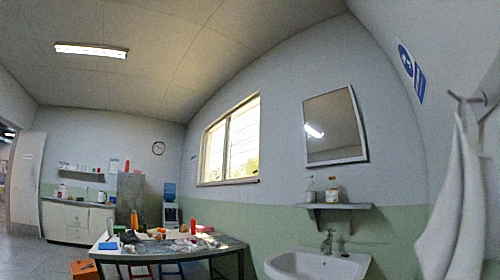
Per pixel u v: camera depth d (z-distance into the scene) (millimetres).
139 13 460
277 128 1181
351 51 689
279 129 1165
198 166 2339
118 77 1207
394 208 548
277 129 1180
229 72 1758
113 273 1039
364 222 664
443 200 107
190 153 2753
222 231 1652
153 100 2105
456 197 83
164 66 1383
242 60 1535
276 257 749
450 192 95
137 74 1336
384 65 535
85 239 1197
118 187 1762
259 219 1240
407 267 417
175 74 1607
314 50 923
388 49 404
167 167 2996
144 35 763
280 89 1186
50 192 837
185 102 2395
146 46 932
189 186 2612
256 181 1269
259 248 1210
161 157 2902
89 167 1657
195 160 2470
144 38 804
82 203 1251
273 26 992
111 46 645
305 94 998
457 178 84
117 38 598
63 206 926
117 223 1675
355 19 581
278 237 1081
